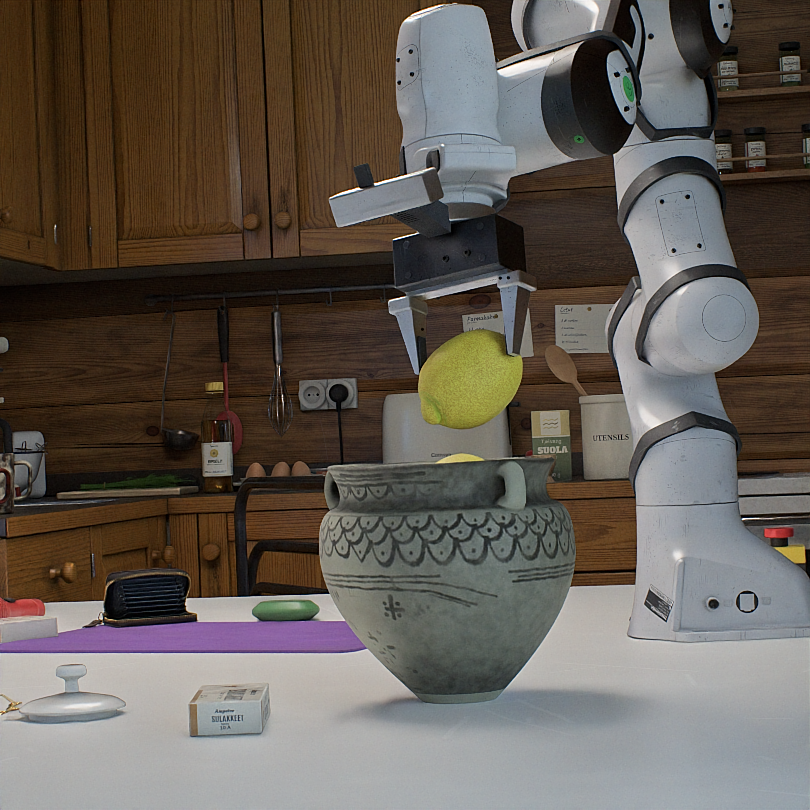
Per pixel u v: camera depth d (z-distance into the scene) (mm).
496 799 1290
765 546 2233
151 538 4067
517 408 4659
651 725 1581
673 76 2201
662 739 1508
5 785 1428
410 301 1765
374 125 4392
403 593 1699
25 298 4865
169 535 4187
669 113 2221
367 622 1735
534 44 2017
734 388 4575
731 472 2239
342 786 1363
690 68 2215
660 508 2228
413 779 1379
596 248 4633
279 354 4686
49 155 4424
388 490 1723
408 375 4705
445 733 1586
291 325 4753
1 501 3409
